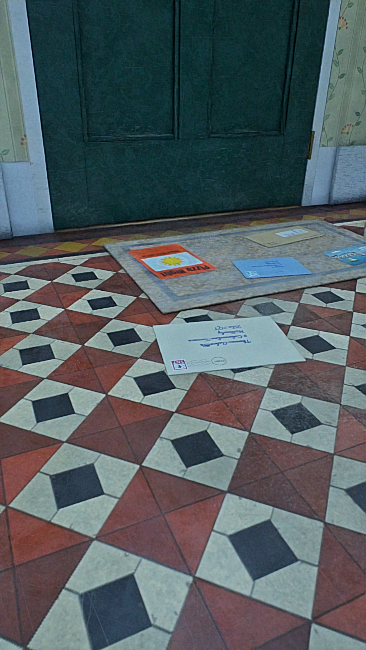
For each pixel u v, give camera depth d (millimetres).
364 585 422
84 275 1060
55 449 568
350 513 492
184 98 1326
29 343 789
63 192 1305
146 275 1049
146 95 1295
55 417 620
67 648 372
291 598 411
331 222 1486
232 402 655
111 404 647
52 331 827
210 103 1367
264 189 1569
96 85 1233
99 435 591
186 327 845
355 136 1622
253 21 1325
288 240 1284
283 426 612
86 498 503
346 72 1497
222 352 771
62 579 422
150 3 1200
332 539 464
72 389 676
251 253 1193
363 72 1523
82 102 1226
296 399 664
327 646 377
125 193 1379
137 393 670
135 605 403
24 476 529
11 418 617
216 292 973
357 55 1487
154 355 762
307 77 1451
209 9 1249
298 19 1359
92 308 911
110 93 1255
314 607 404
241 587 419
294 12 1350
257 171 1527
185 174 1429
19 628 385
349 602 409
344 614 399
